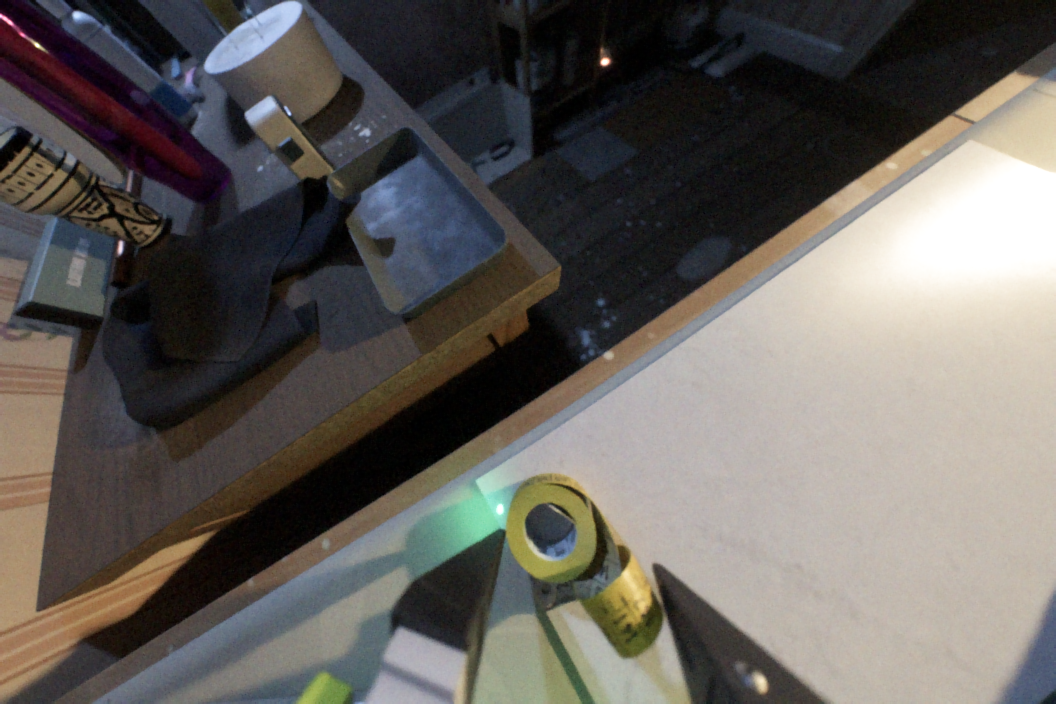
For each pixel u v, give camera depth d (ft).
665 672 0.342
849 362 0.410
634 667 0.350
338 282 0.711
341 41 1.256
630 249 3.354
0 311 0.812
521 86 3.805
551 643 0.383
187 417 0.629
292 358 0.662
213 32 1.087
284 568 0.500
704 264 3.094
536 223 3.780
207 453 0.626
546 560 0.363
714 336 0.468
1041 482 0.319
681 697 0.330
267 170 0.991
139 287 0.766
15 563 0.605
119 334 0.769
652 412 0.452
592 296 3.263
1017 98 0.491
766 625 0.336
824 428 0.391
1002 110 0.490
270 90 0.910
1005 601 0.294
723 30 4.239
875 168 0.508
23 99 0.599
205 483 0.600
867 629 0.313
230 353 0.683
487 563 0.312
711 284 0.506
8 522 0.628
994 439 0.342
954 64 3.231
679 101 3.977
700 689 0.215
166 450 0.657
